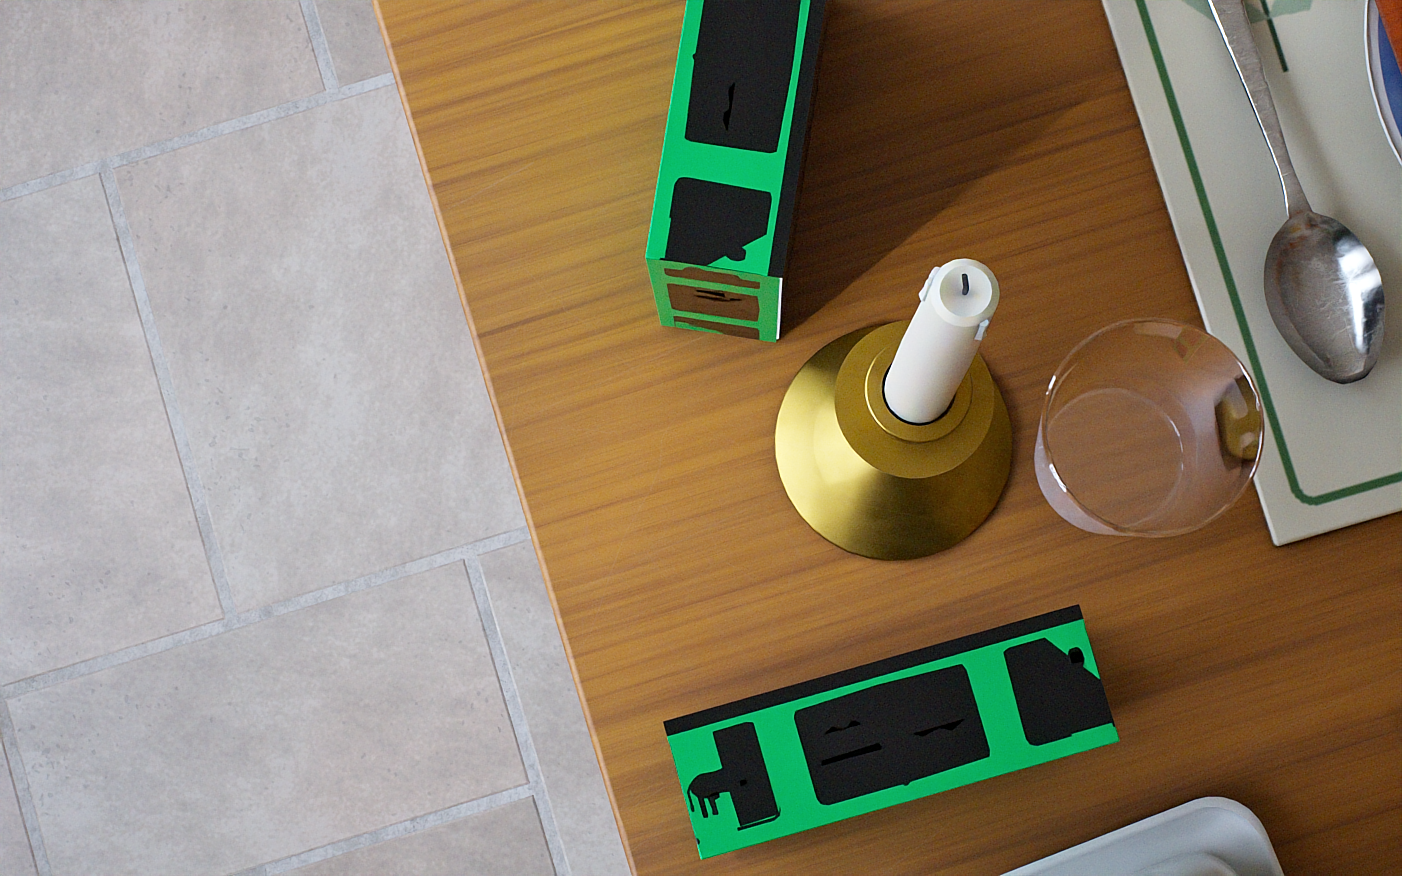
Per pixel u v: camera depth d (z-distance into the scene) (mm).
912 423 805
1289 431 942
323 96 1752
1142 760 933
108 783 1695
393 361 1727
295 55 1755
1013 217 959
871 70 967
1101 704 800
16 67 1758
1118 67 966
